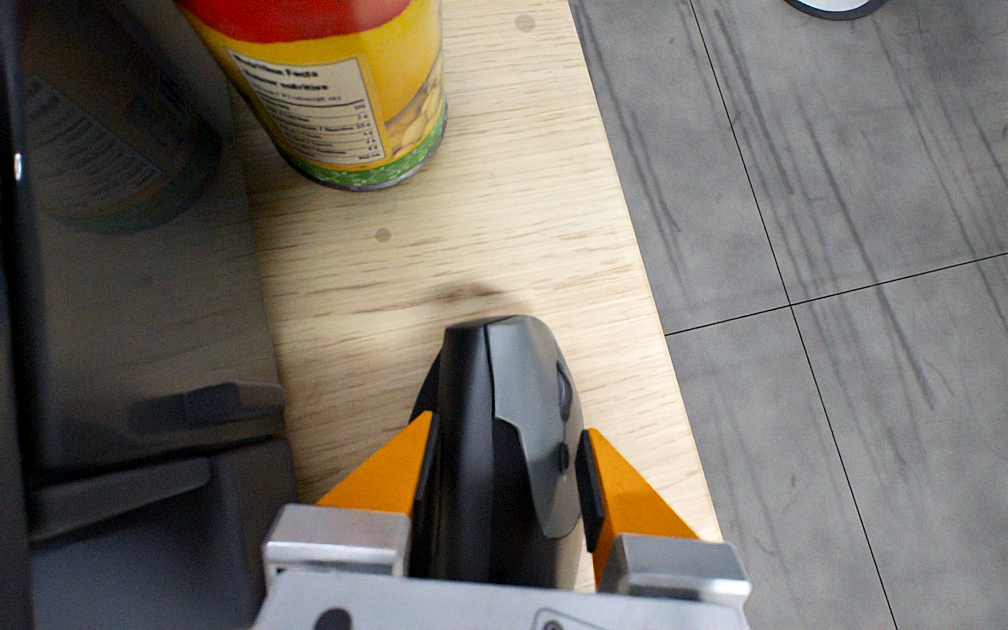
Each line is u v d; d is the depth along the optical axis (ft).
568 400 0.527
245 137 0.689
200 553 0.421
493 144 0.726
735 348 3.829
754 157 4.138
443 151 0.716
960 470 3.848
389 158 0.630
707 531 0.662
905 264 4.112
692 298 3.864
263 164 0.685
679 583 0.341
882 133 4.312
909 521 3.735
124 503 0.297
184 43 0.542
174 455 0.392
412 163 0.680
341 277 0.670
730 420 3.726
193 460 0.382
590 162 0.738
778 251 4.011
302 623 0.274
